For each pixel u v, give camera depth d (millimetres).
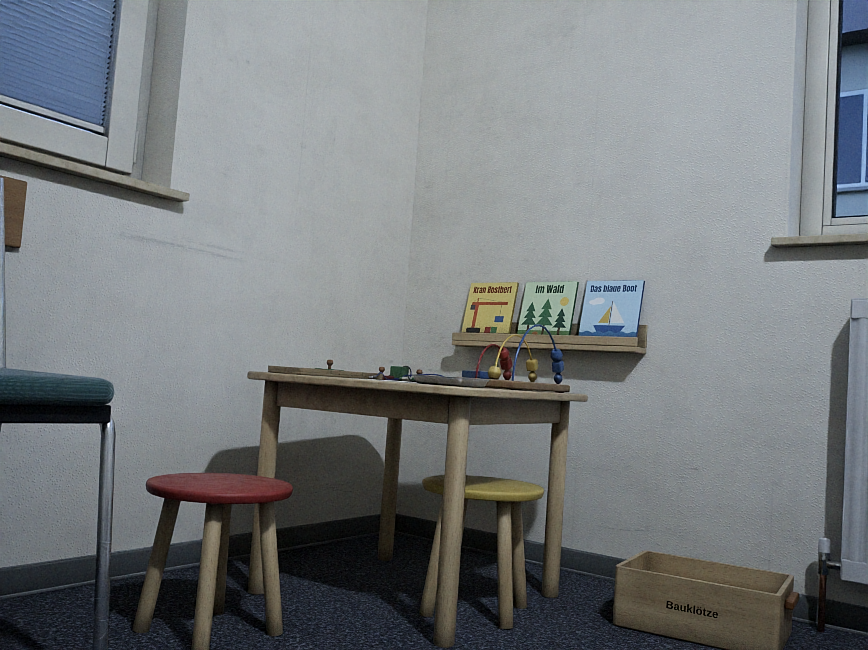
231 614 1654
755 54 2097
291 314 2291
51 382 1122
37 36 1813
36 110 1796
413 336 2678
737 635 1632
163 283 1950
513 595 1862
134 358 1890
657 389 2169
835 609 1858
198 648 1399
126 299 1870
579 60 2405
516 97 2525
